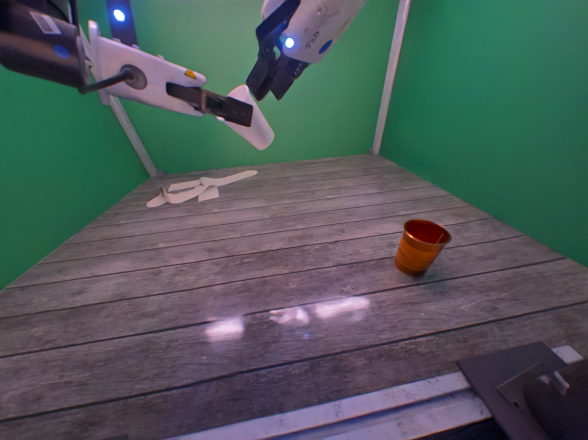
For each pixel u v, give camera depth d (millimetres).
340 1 172
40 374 271
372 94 899
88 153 634
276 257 441
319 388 244
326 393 239
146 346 296
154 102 206
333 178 810
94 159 653
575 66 352
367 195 668
